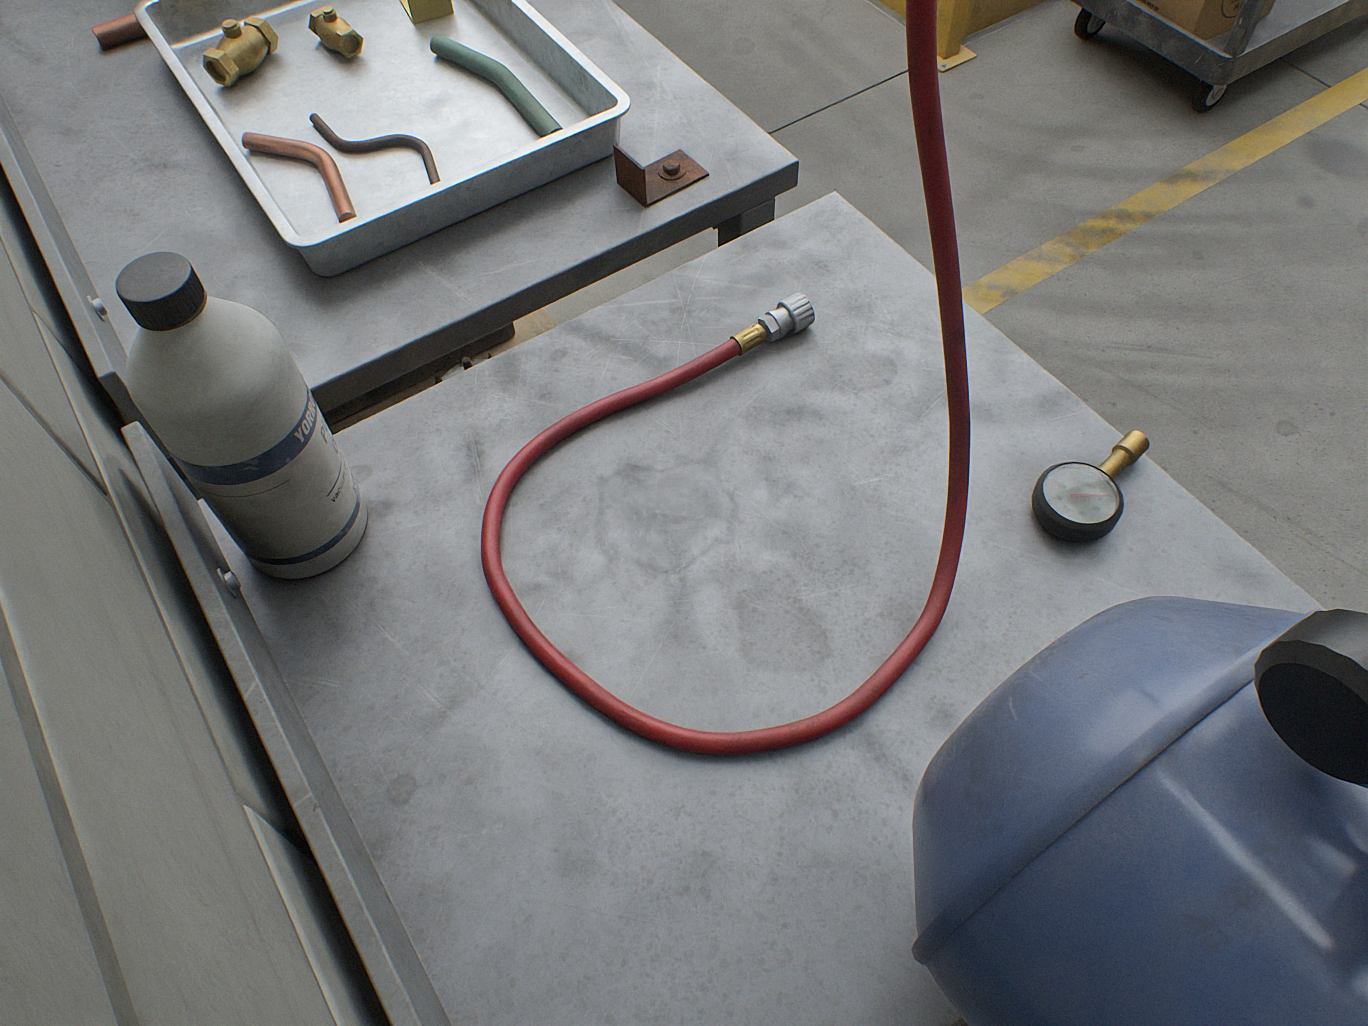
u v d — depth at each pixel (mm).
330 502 657
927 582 679
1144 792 353
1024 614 664
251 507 620
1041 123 2348
